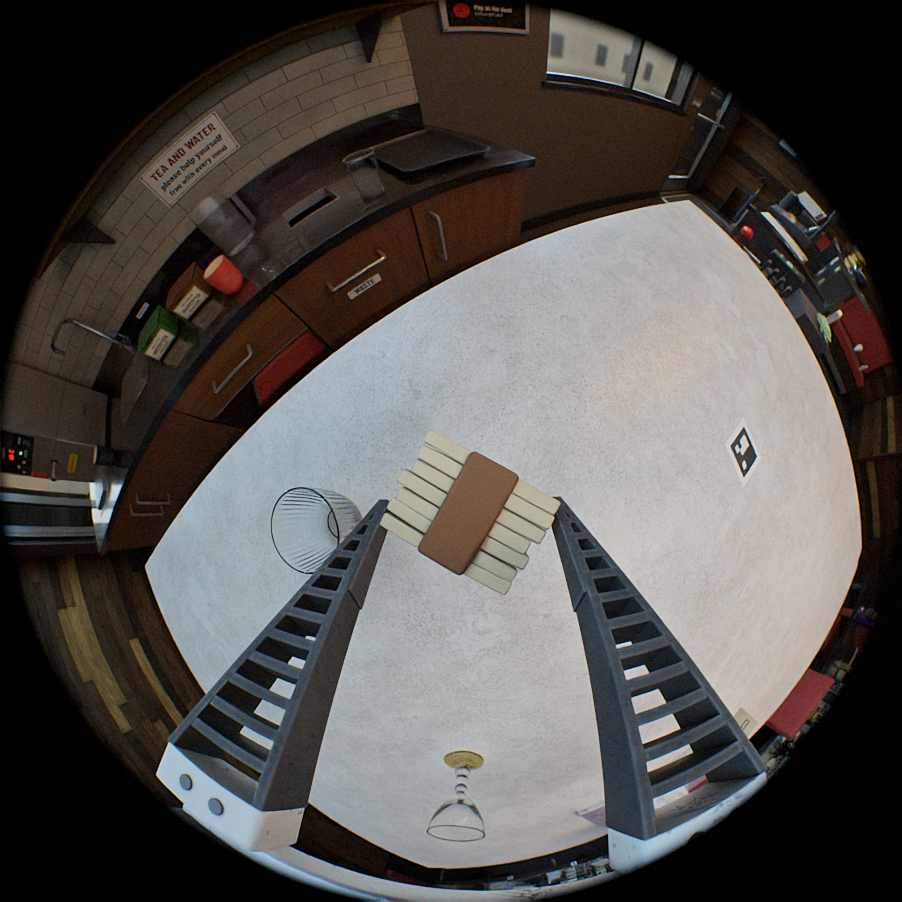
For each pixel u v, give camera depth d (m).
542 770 0.213
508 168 0.419
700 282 0.294
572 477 0.281
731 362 0.271
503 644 0.261
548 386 0.298
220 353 0.468
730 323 0.278
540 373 0.301
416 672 0.265
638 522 0.264
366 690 0.266
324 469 0.312
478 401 0.304
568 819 0.164
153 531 0.691
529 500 0.090
